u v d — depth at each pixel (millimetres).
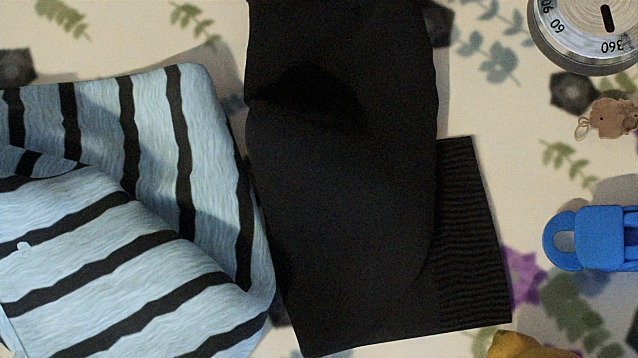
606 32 423
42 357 402
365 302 412
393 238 417
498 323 411
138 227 405
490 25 446
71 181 409
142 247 401
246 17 451
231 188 418
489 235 420
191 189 417
